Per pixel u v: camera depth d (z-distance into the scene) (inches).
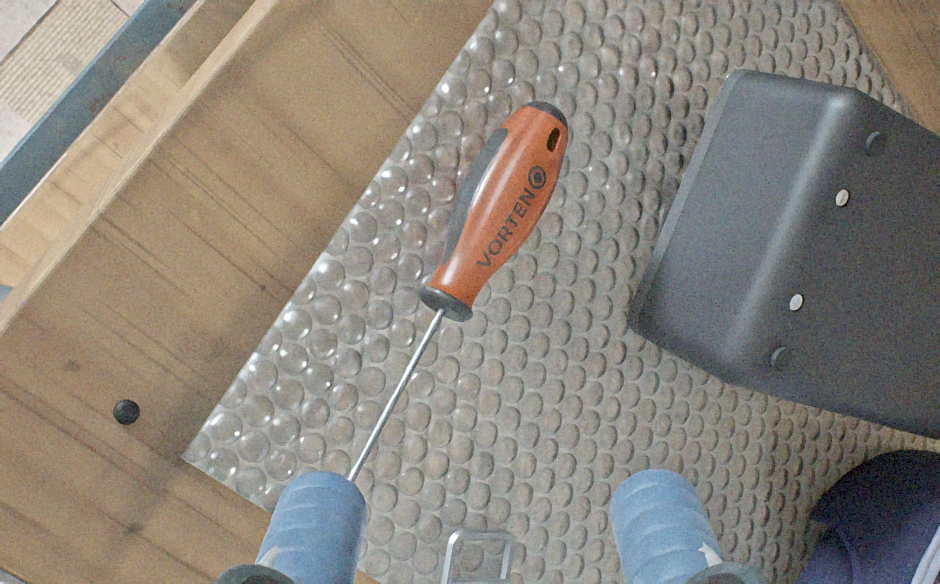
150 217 10.80
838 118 12.24
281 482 11.83
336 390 12.16
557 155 12.42
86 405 10.55
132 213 10.69
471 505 13.37
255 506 11.67
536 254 13.71
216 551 11.44
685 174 14.08
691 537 6.09
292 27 11.55
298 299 11.81
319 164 11.85
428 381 12.86
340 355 12.16
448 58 12.74
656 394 15.13
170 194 10.90
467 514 13.35
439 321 12.08
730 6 15.49
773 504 16.79
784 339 12.82
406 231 12.56
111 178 11.04
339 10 11.87
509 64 13.27
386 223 12.39
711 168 13.70
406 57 12.40
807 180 12.39
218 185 11.19
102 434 10.66
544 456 14.01
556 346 14.01
